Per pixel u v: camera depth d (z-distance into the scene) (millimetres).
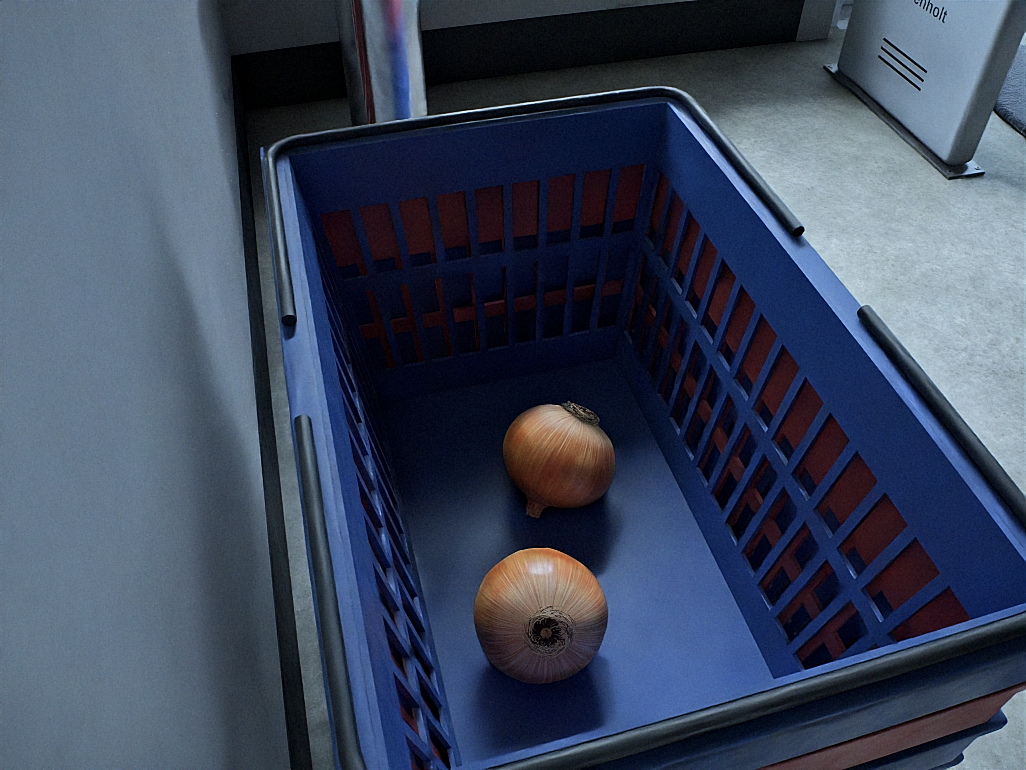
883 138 1350
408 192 586
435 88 1462
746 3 1508
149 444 387
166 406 437
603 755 280
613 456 592
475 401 692
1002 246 1155
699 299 605
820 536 470
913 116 1324
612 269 686
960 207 1219
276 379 984
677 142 585
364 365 657
